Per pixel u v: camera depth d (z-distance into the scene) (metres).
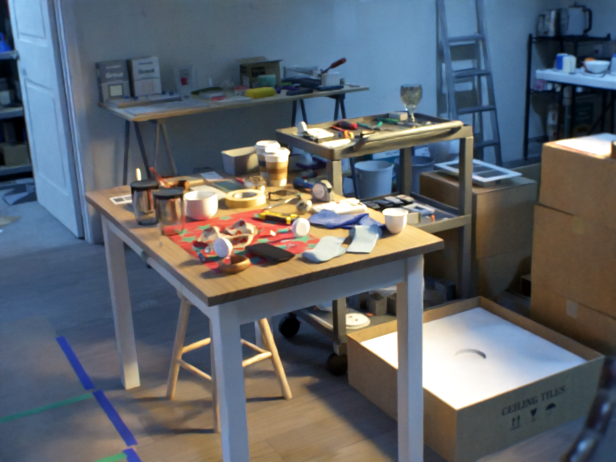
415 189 5.169
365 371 2.900
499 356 2.851
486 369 2.767
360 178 5.040
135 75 4.497
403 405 2.416
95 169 4.617
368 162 5.216
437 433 2.564
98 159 4.611
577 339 2.907
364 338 3.014
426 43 5.492
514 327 3.064
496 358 2.838
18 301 3.937
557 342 2.908
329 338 3.097
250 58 4.846
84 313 3.763
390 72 5.411
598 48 5.759
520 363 2.796
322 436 2.706
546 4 5.913
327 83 4.513
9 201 5.657
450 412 2.479
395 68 5.422
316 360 3.220
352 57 5.243
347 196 5.404
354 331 3.064
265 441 2.693
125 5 4.474
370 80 5.351
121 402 2.978
